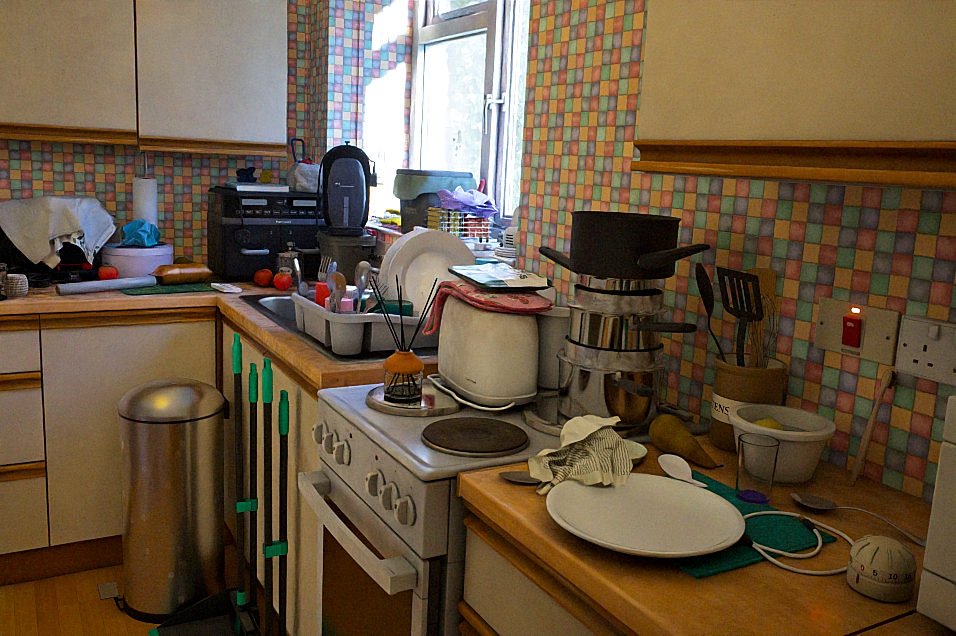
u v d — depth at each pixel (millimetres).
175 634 2356
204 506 2419
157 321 2611
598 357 1470
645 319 1466
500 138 2731
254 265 2969
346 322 1911
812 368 1412
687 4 1197
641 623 900
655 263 1367
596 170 1901
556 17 2009
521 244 2191
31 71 2553
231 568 2752
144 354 2616
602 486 1180
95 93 2650
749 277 1309
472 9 2859
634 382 1362
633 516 1104
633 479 1195
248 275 2965
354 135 3170
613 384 1464
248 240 2918
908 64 911
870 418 1281
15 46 2521
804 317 1421
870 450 1323
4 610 2442
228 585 2644
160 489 2344
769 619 889
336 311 1981
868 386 1321
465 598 1300
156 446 2321
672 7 1224
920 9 896
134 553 2395
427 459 1327
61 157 2916
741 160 1135
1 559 2556
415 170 2696
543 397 1673
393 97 3213
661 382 1522
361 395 1663
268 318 2348
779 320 1468
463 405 1606
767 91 1080
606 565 991
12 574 2579
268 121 2934
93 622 2403
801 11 1029
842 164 999
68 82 2607
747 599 928
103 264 2903
